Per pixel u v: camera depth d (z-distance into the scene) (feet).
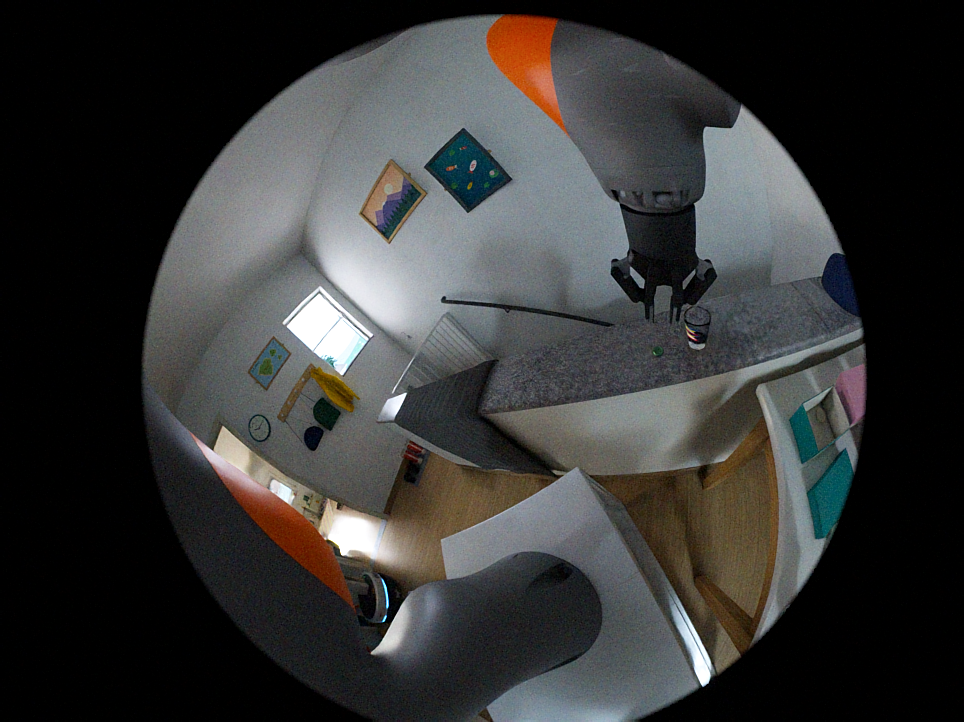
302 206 2.497
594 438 1.693
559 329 5.207
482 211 3.168
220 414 1.773
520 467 3.103
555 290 4.318
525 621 0.348
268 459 2.971
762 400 0.495
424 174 2.536
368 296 5.714
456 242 3.844
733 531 0.991
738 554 0.707
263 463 9.123
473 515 3.965
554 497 1.038
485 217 3.269
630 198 0.302
